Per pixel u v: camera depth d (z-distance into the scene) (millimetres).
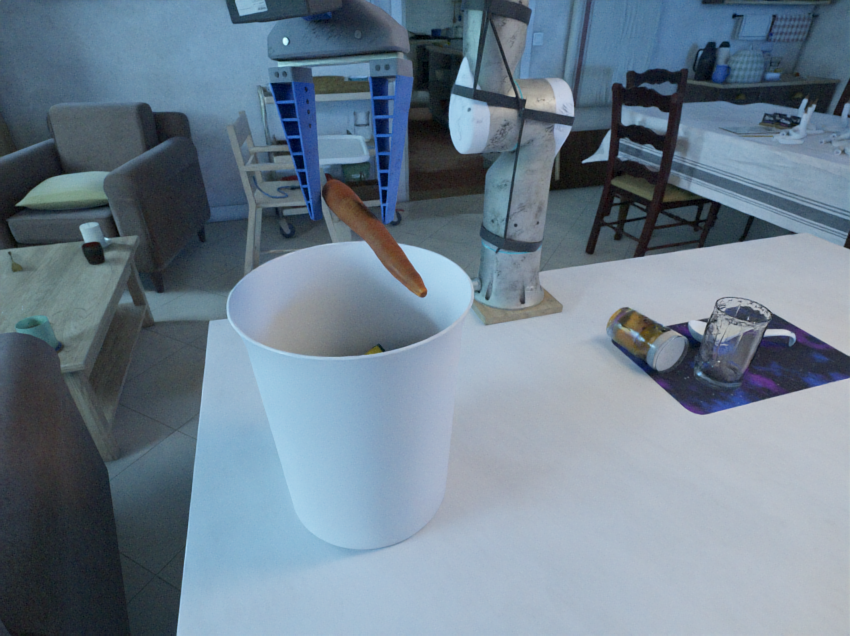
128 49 2908
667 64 4028
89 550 933
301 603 537
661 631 513
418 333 652
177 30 2935
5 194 2374
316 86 2908
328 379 434
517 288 1020
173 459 1654
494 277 1022
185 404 1886
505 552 588
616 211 3718
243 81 3168
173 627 1202
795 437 747
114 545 1154
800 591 549
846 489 666
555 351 937
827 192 1903
